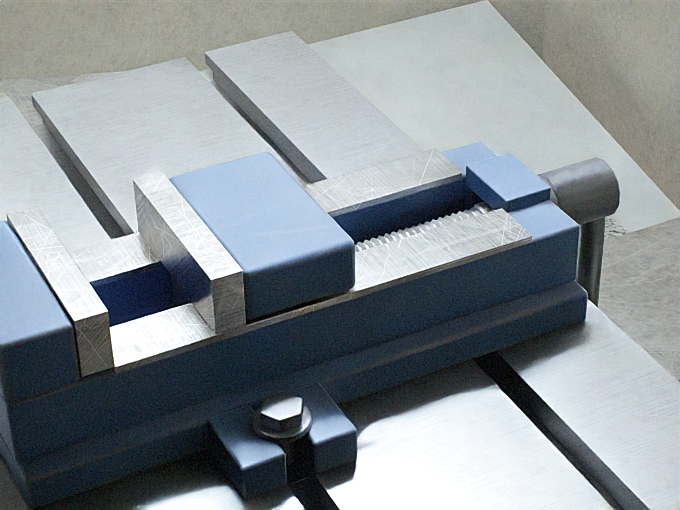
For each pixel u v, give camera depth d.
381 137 1.022
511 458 0.770
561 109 1.802
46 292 0.739
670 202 1.705
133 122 1.044
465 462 0.768
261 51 1.123
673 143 1.762
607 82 1.847
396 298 0.801
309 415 0.762
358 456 0.773
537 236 0.828
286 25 1.827
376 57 1.845
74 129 1.038
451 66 1.843
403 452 0.775
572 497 0.747
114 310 0.814
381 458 0.772
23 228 0.780
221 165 0.830
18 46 1.687
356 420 0.795
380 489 0.754
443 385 0.816
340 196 0.858
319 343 0.793
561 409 0.799
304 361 0.794
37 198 0.970
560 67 1.930
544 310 0.838
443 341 0.816
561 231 0.832
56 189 0.978
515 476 0.760
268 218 0.788
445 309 0.821
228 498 0.751
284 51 1.122
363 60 1.840
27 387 0.724
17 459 0.742
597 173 0.884
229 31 1.796
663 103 1.759
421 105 1.790
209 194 0.807
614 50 1.816
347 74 1.819
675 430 0.785
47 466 0.742
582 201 0.878
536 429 0.787
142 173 0.992
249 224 0.784
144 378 0.752
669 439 0.779
